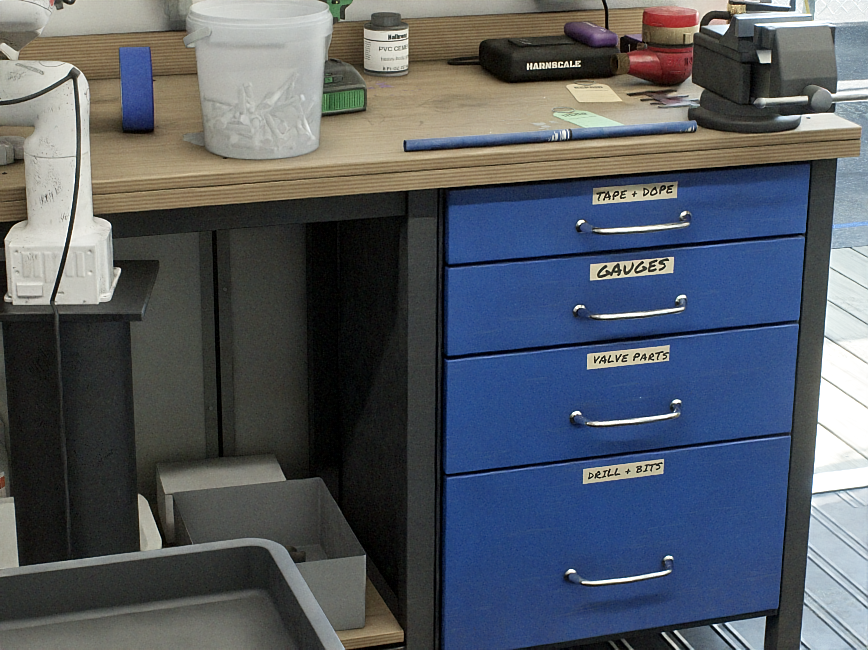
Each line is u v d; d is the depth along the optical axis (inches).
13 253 92.34
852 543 141.10
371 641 113.32
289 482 122.64
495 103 115.44
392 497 120.66
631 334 111.56
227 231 127.57
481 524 112.36
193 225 102.34
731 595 119.47
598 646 126.10
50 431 95.29
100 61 120.82
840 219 223.41
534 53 120.50
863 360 178.50
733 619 120.96
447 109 113.80
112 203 98.37
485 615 114.36
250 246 128.51
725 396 114.85
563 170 105.63
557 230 108.04
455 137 104.51
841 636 127.56
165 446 131.03
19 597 61.33
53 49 119.68
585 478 113.57
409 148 103.65
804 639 127.15
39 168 92.72
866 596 133.07
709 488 116.51
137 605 62.65
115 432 96.63
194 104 114.61
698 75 112.69
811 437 118.45
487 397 109.92
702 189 110.09
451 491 111.07
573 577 114.74
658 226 107.97
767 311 113.94
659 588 117.63
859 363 177.46
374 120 110.94
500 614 114.67
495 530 112.78
